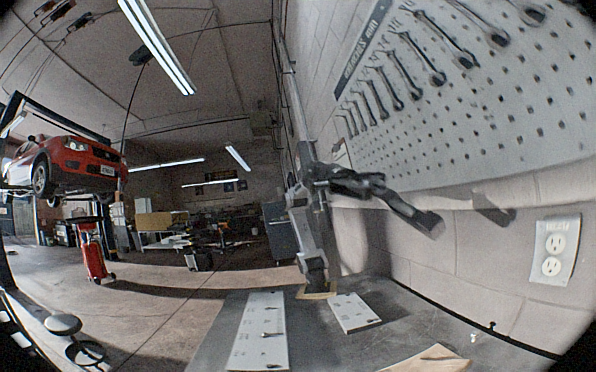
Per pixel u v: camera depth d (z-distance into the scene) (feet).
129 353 1.420
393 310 1.182
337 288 1.918
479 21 0.389
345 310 1.303
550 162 0.348
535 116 0.384
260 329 1.096
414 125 1.295
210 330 1.095
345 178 1.095
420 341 0.651
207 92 12.601
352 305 1.372
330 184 1.083
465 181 0.901
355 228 3.089
